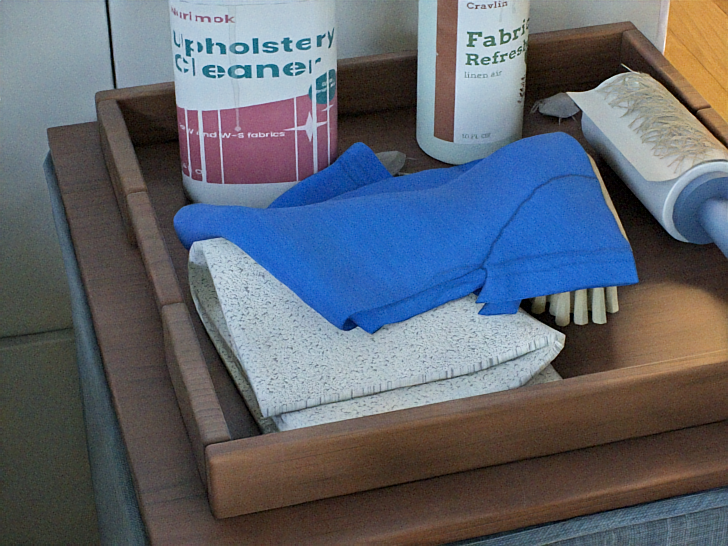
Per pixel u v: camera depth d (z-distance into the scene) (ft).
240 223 2.512
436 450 2.247
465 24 2.809
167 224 2.820
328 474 2.216
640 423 2.330
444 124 2.934
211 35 2.655
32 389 3.626
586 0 3.418
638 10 3.462
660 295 2.644
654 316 2.597
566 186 2.608
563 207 2.562
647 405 2.314
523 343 2.389
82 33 3.217
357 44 3.381
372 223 2.552
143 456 2.320
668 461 2.310
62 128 3.097
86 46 3.234
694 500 2.301
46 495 3.805
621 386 2.280
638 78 2.915
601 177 2.947
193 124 2.762
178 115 2.789
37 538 3.872
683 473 2.289
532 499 2.245
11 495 3.780
